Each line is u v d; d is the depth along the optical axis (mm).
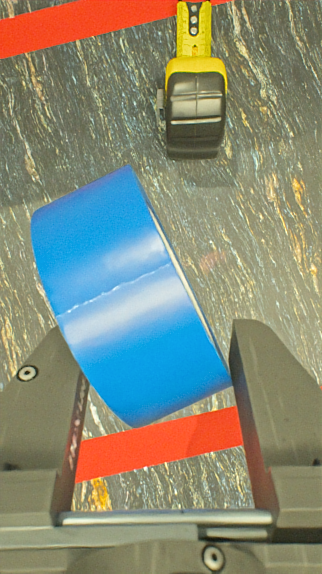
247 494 425
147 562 103
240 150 437
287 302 431
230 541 137
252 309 431
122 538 123
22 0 447
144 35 443
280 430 149
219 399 428
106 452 428
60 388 162
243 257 433
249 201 435
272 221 434
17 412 154
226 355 430
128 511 133
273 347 180
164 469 427
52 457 141
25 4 447
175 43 442
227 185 436
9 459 140
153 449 428
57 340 182
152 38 443
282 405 157
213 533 138
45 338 183
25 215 439
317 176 435
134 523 131
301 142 436
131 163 439
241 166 437
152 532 124
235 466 426
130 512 132
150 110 440
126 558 105
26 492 125
